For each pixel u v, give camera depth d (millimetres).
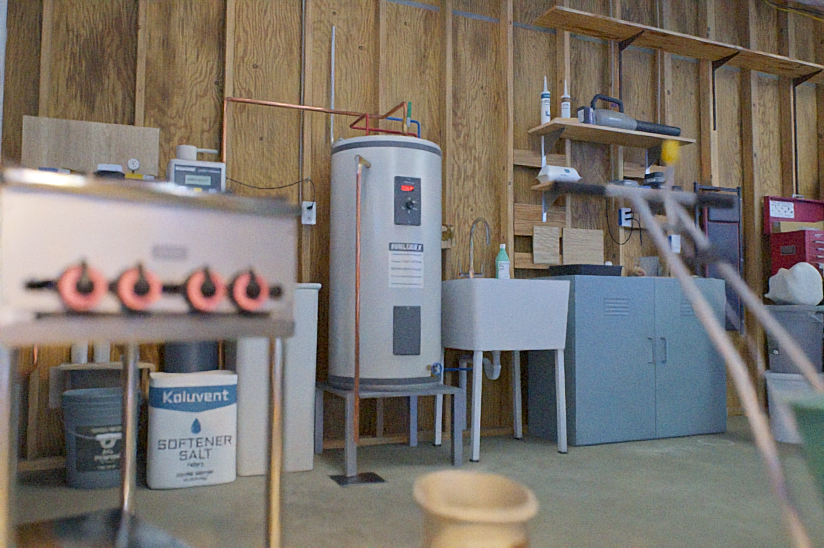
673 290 3910
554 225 4159
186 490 2694
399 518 2350
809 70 4891
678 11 4767
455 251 3982
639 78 4596
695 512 2426
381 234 3086
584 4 4441
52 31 3176
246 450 2932
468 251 4016
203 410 2768
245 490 2702
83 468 2686
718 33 4913
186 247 1199
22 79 3131
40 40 3168
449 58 3923
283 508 1331
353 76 3780
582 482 2856
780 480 930
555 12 3983
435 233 3227
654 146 4404
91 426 2687
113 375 3130
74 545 1555
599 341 3686
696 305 1121
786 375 3729
